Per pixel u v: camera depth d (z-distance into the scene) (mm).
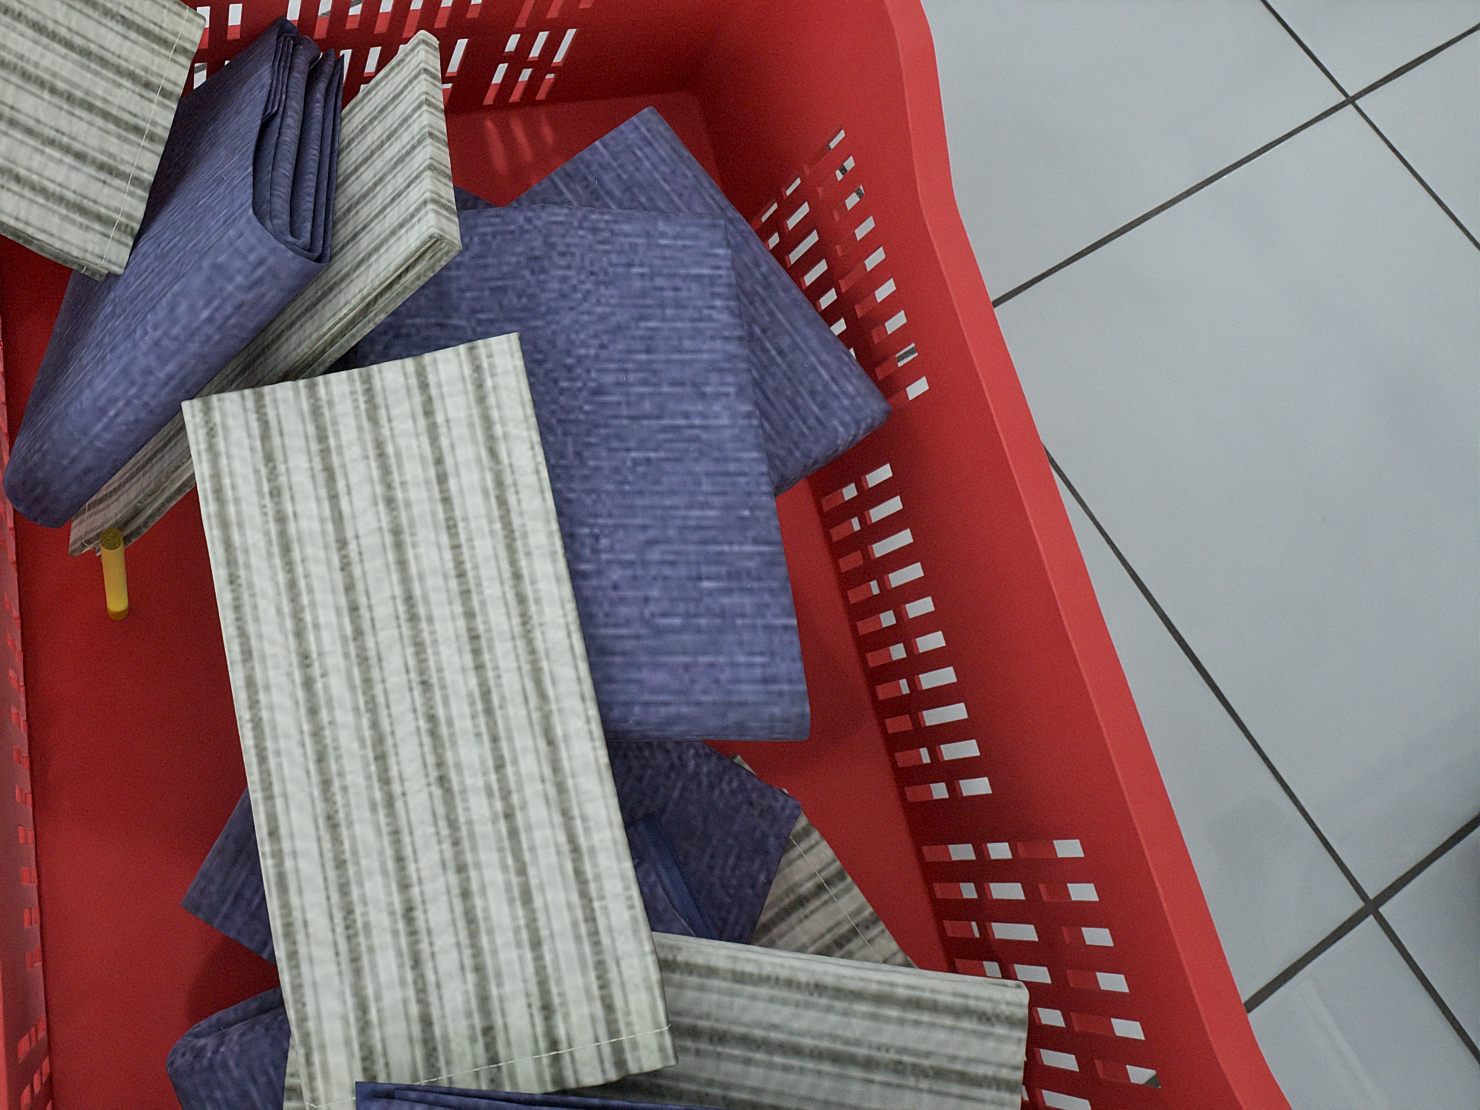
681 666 521
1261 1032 660
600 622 525
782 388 610
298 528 532
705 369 567
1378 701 730
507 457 531
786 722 517
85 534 627
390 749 509
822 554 719
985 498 586
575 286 579
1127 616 735
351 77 745
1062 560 553
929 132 616
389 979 487
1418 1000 672
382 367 546
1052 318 802
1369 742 720
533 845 496
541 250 582
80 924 619
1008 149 845
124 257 581
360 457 538
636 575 531
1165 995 508
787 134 721
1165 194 843
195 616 677
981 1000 482
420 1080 475
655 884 518
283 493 536
